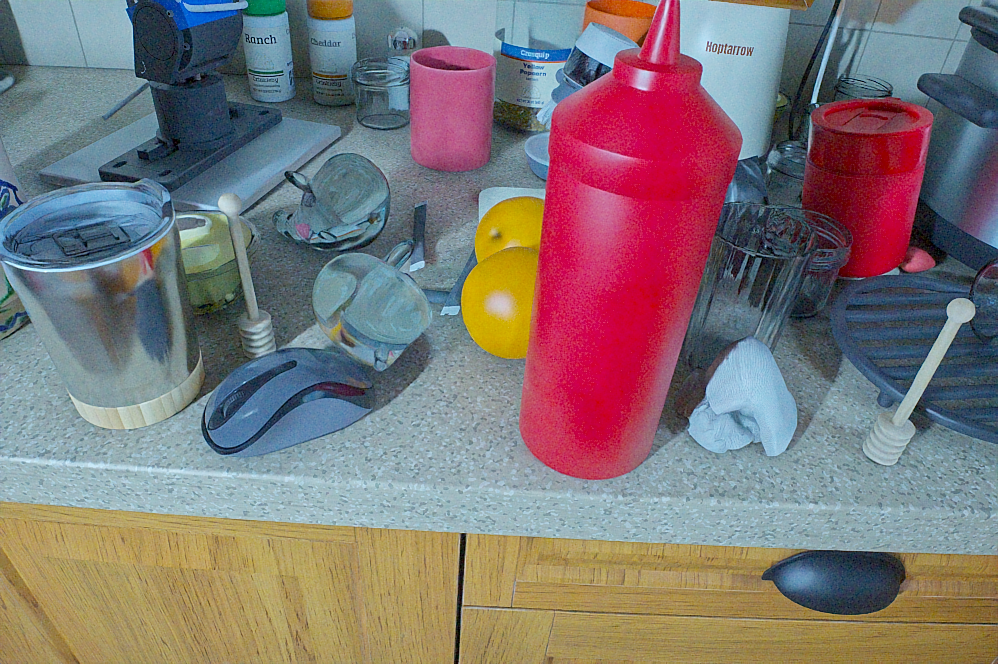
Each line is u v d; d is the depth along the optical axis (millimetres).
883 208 483
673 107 257
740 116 631
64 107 738
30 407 381
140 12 536
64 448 359
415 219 568
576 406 335
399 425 389
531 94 712
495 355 425
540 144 671
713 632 518
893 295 498
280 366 364
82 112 729
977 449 400
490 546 453
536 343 338
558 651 540
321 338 446
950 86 508
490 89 629
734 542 379
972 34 530
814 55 722
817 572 445
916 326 499
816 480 374
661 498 359
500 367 434
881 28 795
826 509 361
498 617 509
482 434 387
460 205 604
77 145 661
